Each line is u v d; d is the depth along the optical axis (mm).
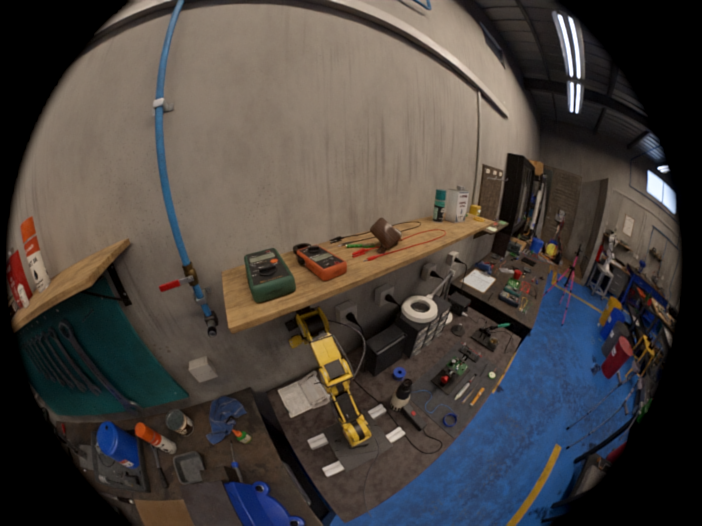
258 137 441
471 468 738
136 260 360
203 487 198
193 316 514
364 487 416
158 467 258
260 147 456
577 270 2598
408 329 923
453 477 720
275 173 510
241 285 462
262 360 737
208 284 515
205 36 207
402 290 1098
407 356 982
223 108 355
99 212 247
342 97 506
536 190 3094
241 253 544
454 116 811
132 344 367
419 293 1235
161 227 382
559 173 2696
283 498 331
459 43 606
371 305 987
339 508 345
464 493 572
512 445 765
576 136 1877
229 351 633
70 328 182
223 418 576
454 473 747
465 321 1166
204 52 238
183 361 532
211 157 396
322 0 259
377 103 574
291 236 615
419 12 415
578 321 1618
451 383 786
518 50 863
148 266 387
